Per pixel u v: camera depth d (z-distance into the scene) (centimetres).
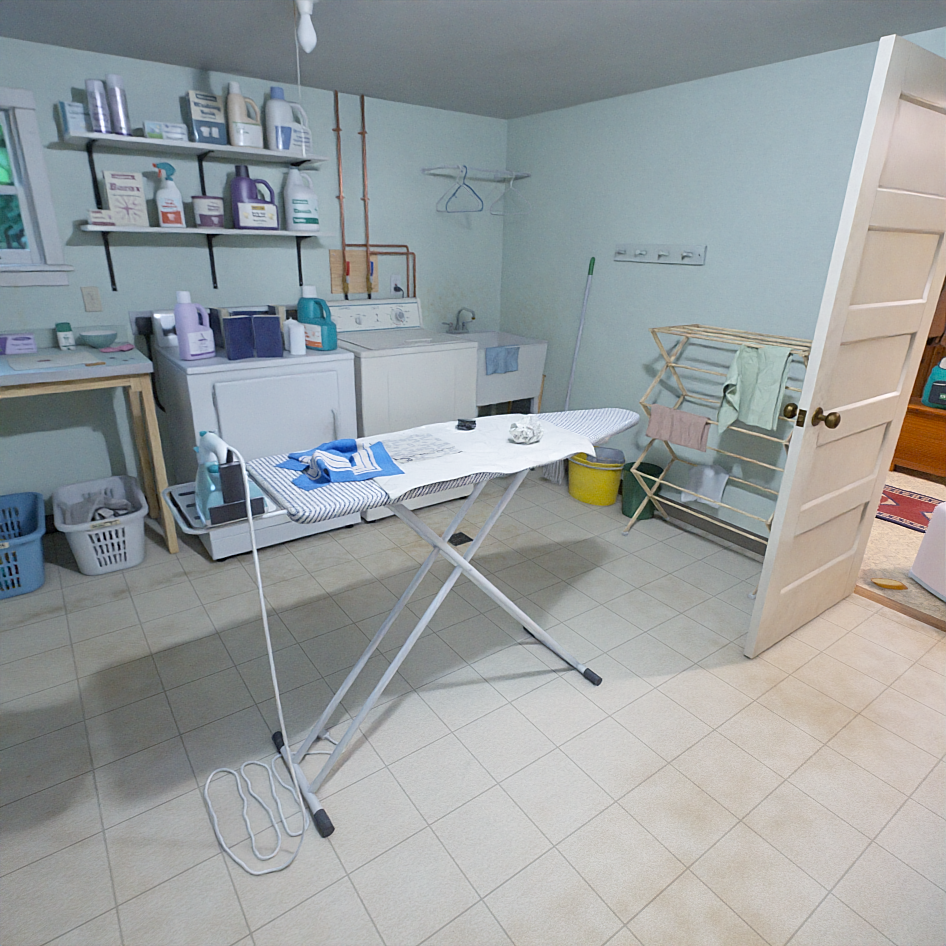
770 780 172.6
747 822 159.8
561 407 393.1
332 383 279.3
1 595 247.2
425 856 149.1
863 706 201.3
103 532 280.5
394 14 206.1
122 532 282.4
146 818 157.0
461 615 244.9
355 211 343.9
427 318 392.5
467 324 412.2
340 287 350.3
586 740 184.9
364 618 241.5
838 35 216.3
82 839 151.2
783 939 133.0
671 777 172.8
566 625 240.1
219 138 281.1
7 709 191.6
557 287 375.4
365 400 294.2
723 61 250.0
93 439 301.8
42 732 183.1
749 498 297.6
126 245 285.4
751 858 150.4
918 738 188.6
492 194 392.8
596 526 324.3
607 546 303.2
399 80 292.4
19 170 262.7
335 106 320.7
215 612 243.0
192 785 166.7
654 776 173.0
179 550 289.8
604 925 134.9
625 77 277.7
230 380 255.1
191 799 162.6
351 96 323.9
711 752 181.6
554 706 198.1
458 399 327.0
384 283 367.6
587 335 363.0
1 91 243.4
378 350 290.6
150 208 286.5
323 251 340.2
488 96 320.8
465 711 195.1
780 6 191.4
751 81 259.4
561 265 369.1
